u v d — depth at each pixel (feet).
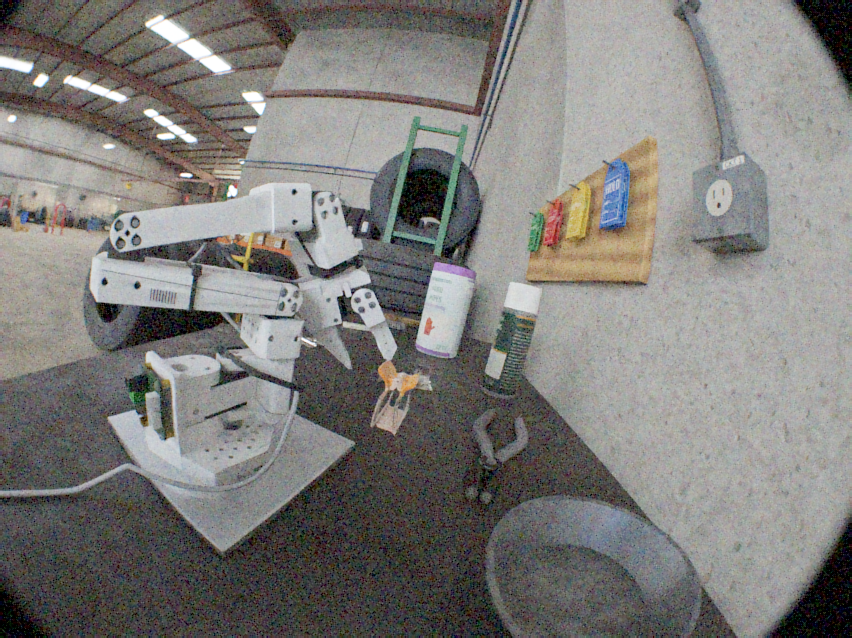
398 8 16.738
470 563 0.466
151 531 0.309
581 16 1.757
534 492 0.749
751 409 0.410
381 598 0.355
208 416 0.552
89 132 38.409
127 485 0.374
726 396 0.527
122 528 0.271
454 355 2.285
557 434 1.194
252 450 0.593
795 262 0.307
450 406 1.343
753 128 0.390
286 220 0.592
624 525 0.442
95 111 31.277
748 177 0.404
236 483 0.477
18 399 0.307
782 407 0.295
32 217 29.320
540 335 2.318
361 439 0.909
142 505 0.352
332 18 19.109
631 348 1.124
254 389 0.675
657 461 0.742
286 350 0.665
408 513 0.609
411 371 1.753
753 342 0.461
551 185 2.676
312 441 0.782
